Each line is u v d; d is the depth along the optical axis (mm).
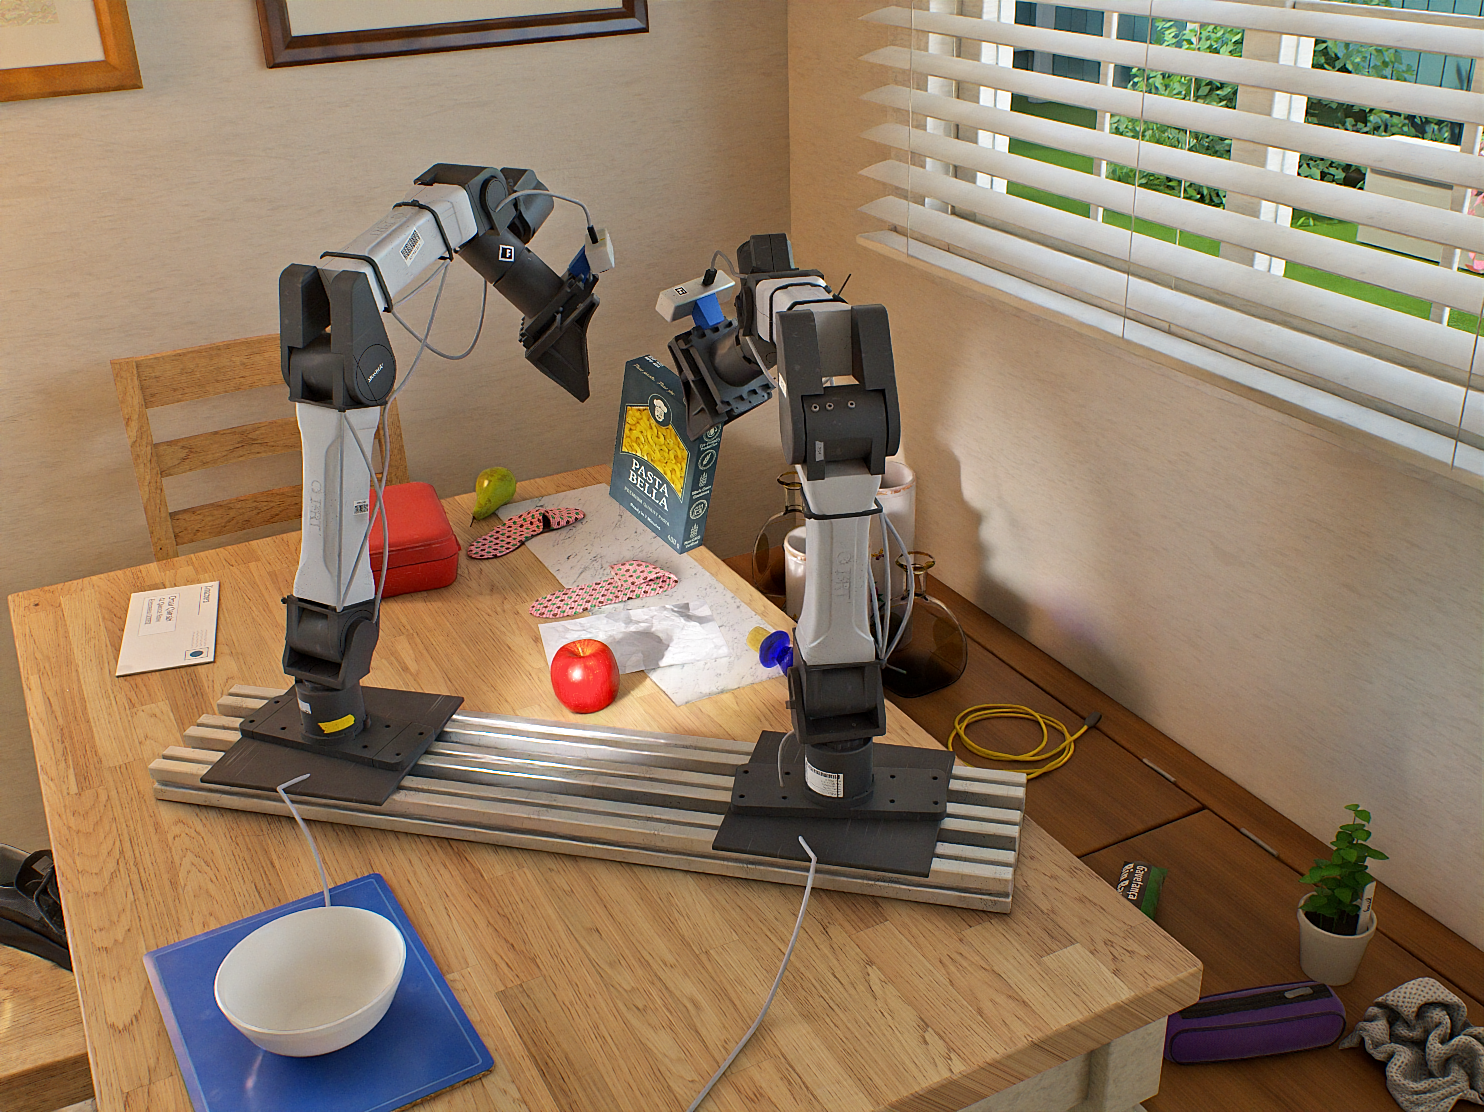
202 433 2396
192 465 2301
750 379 1564
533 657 1764
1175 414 1950
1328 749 1845
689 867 1389
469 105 2394
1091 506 2152
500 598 1903
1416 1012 1571
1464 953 1696
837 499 1248
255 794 1496
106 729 1651
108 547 2397
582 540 2046
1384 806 1785
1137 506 2061
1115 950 1279
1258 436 1828
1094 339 2038
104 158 2178
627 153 2549
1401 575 1682
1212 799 1975
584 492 2194
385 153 2361
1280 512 1824
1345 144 1504
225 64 2205
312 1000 1237
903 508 2250
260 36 2212
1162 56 1701
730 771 1485
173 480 2404
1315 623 1815
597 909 1349
